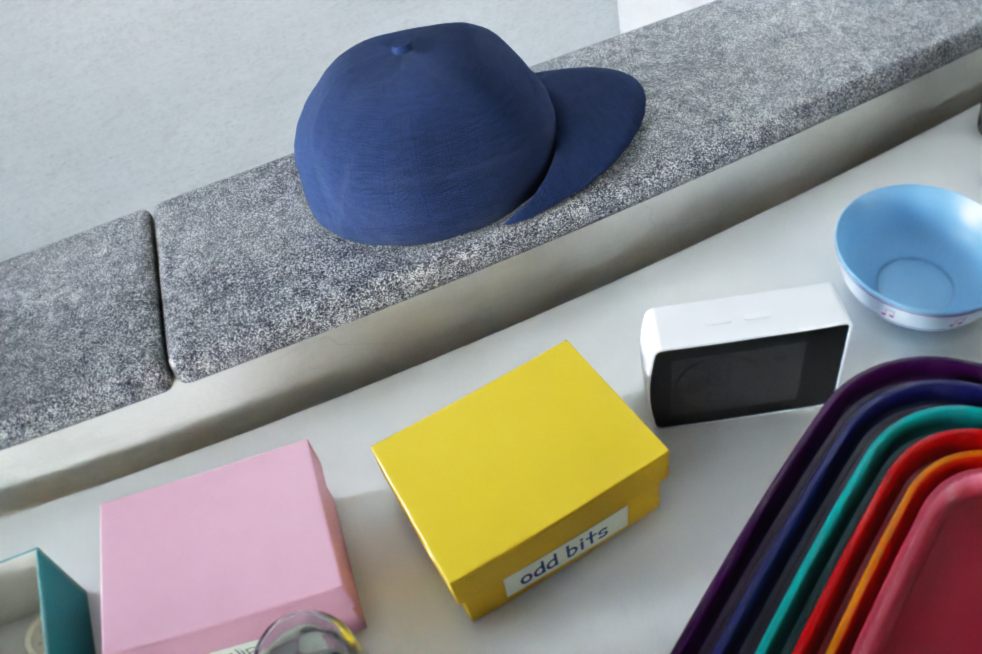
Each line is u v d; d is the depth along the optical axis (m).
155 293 0.496
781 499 0.288
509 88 0.479
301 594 0.315
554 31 1.763
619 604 0.336
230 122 1.599
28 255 0.549
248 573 0.327
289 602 0.313
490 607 0.342
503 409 0.378
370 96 0.467
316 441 0.447
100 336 0.465
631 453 0.344
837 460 0.291
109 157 1.540
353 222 0.485
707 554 0.346
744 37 0.604
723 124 0.520
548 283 0.527
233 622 0.310
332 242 0.499
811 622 0.236
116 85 1.475
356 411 0.461
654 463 0.340
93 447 0.463
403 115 0.459
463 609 0.349
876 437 0.298
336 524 0.386
